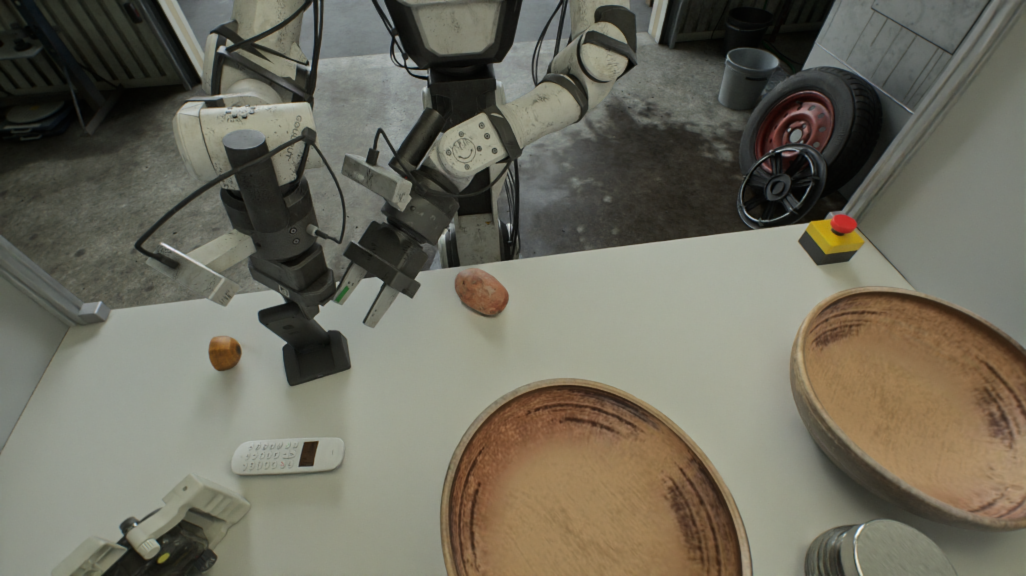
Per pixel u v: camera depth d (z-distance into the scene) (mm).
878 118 1768
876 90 1826
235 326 791
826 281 836
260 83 577
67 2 2603
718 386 705
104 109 2767
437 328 783
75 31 2716
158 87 2998
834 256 844
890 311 700
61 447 658
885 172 819
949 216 749
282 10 627
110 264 1985
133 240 2079
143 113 2791
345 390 710
